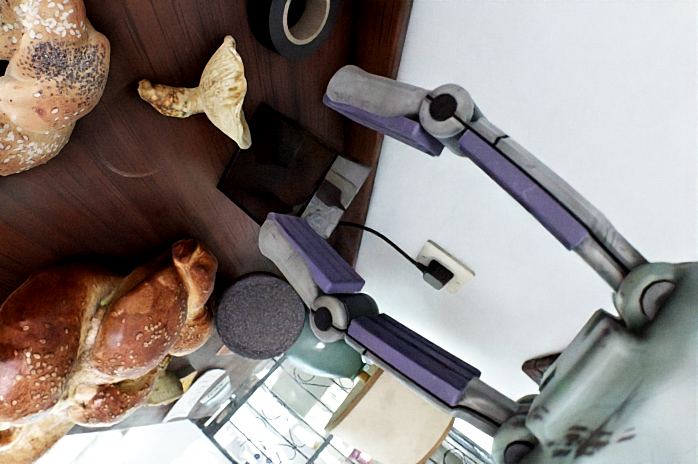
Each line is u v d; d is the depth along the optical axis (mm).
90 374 152
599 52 161
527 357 482
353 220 493
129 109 139
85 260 167
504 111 237
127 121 142
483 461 1433
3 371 99
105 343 148
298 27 191
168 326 175
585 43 163
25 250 129
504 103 232
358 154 364
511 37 192
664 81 145
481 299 457
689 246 193
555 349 412
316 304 79
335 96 82
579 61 173
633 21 137
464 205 347
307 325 550
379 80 74
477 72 229
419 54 251
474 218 350
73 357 130
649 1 124
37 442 140
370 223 524
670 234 200
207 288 210
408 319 728
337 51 246
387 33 225
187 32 138
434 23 221
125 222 179
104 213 162
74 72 89
